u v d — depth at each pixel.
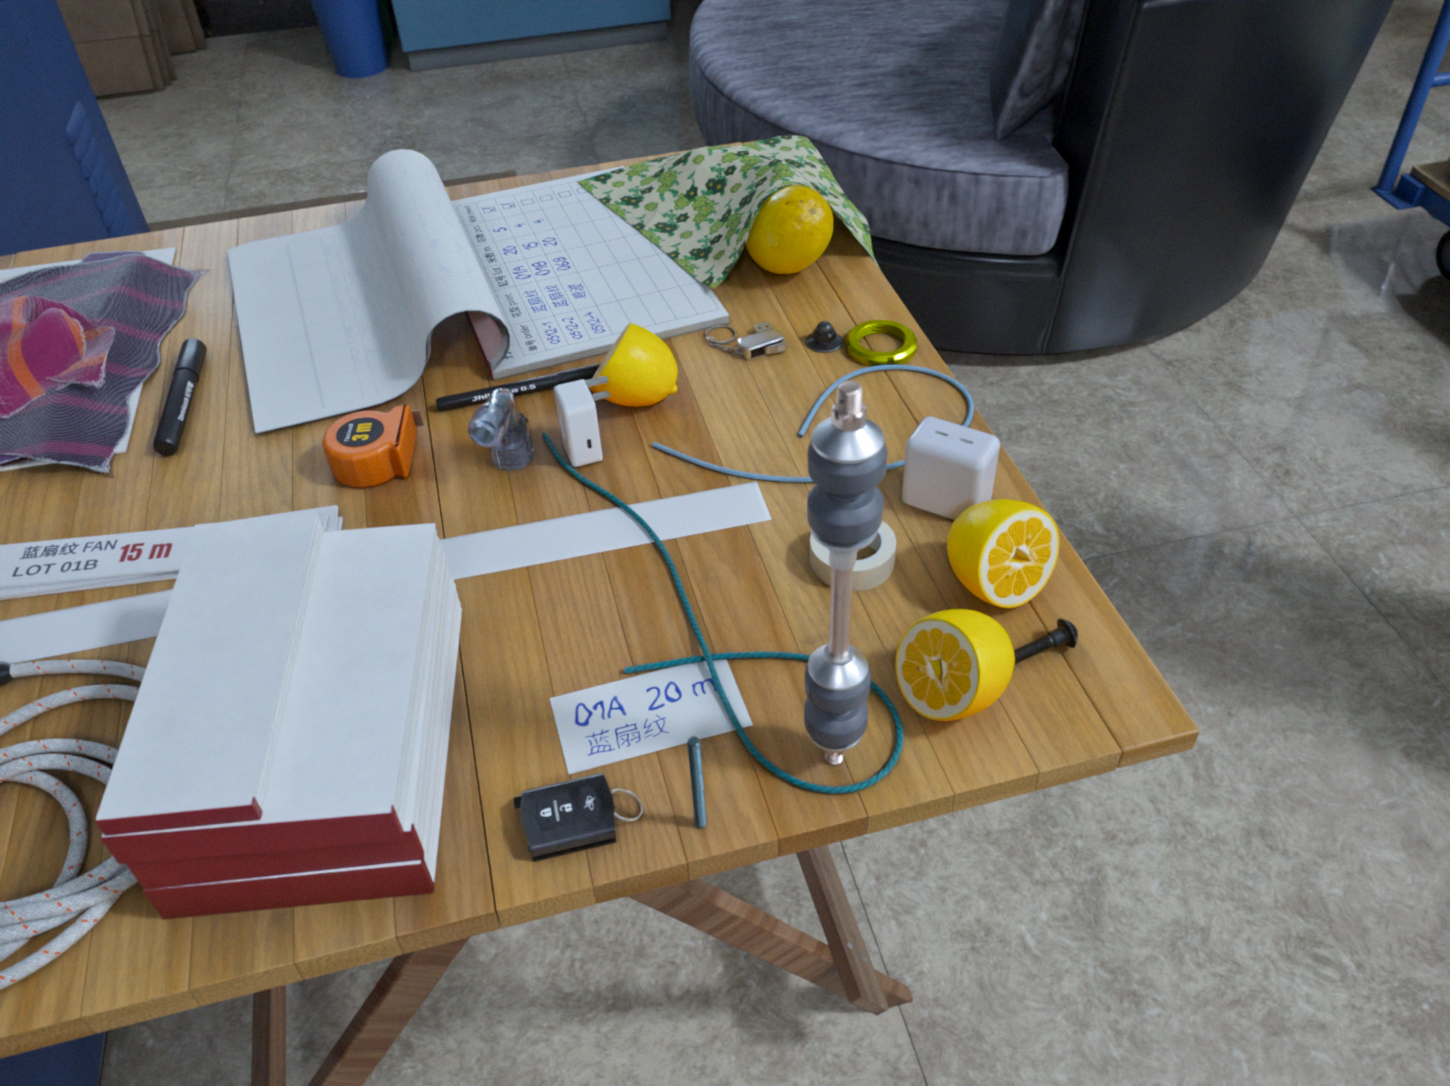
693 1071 1.186
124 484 0.840
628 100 2.852
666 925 1.301
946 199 1.772
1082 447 1.864
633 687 0.691
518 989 1.254
